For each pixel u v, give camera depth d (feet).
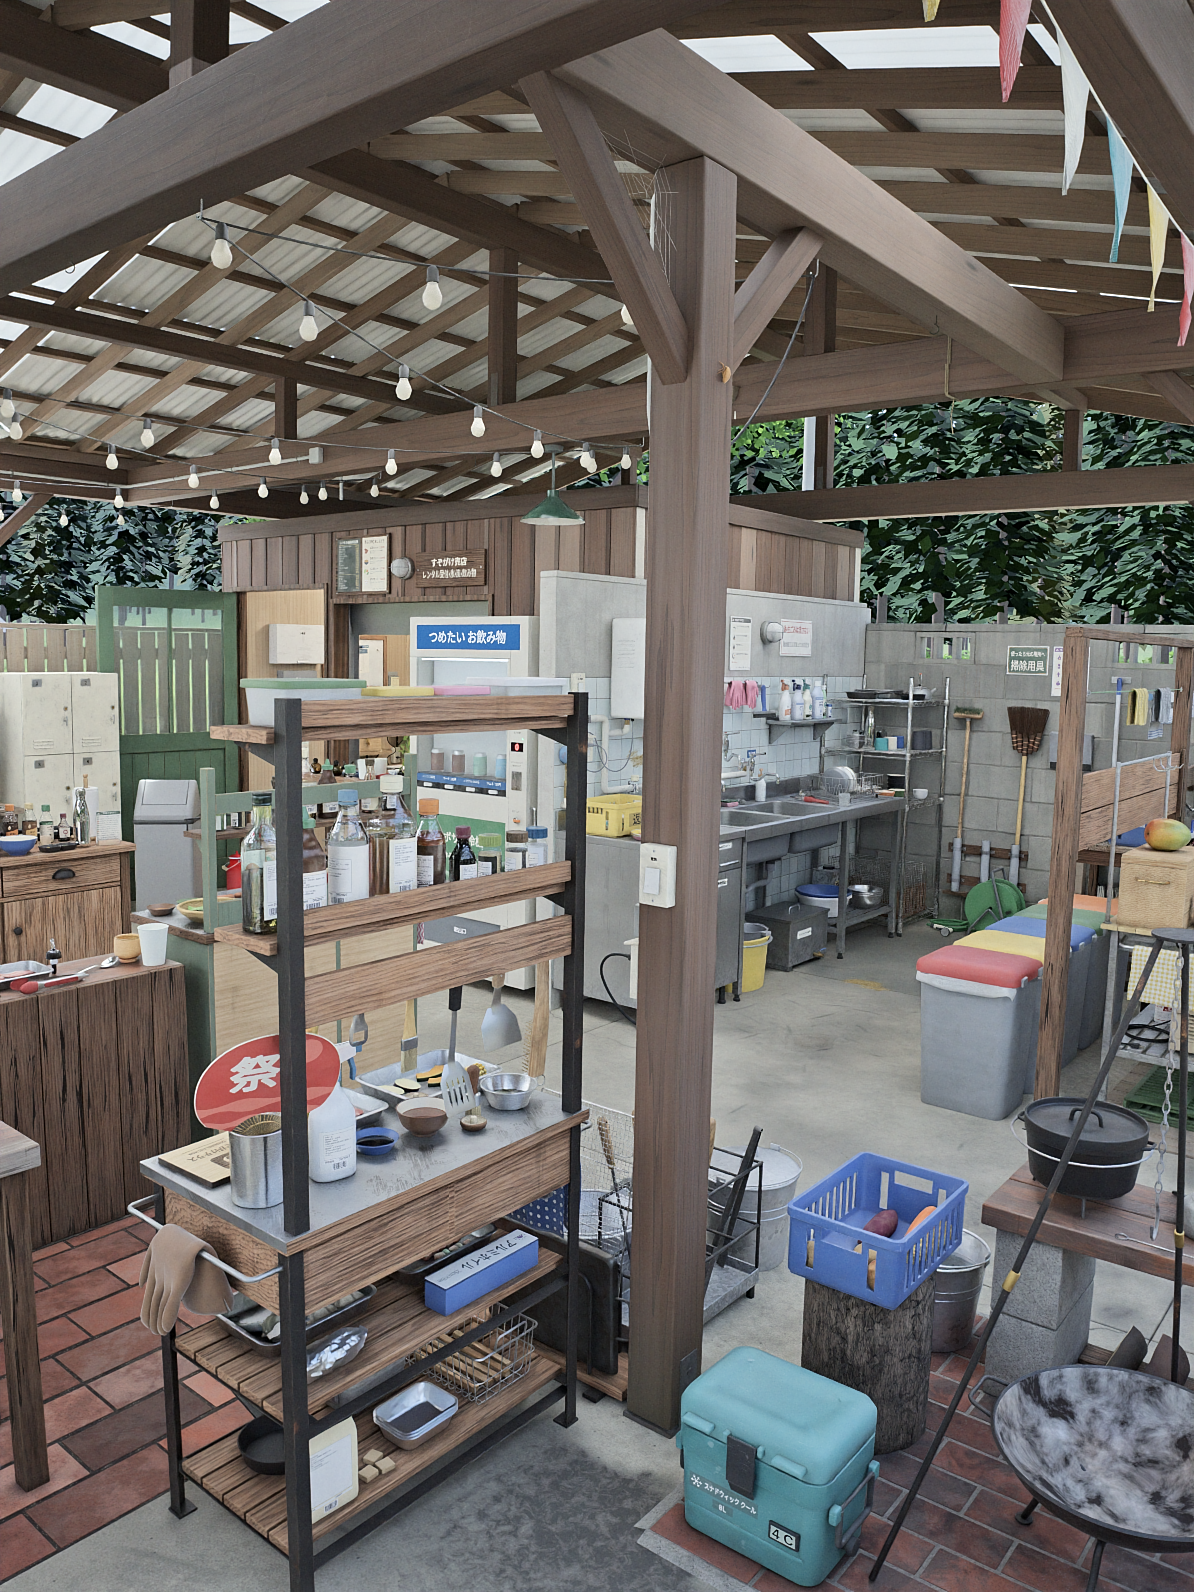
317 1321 6.981
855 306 19.246
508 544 20.834
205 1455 7.128
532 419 17.340
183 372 21.228
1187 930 6.087
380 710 6.281
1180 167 6.987
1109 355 12.214
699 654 7.465
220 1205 6.381
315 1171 6.687
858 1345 7.709
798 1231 7.753
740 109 7.326
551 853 17.657
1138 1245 7.698
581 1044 7.832
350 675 24.641
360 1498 6.804
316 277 18.675
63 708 22.342
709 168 7.116
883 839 25.243
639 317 7.055
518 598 20.806
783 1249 10.433
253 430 24.887
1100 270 14.021
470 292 20.941
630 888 16.803
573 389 25.163
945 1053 14.089
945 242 9.894
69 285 18.225
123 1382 8.434
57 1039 10.335
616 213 6.614
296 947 5.926
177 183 7.627
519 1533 7.066
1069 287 14.277
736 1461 6.696
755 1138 9.543
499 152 14.086
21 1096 10.107
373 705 6.240
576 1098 7.839
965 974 13.766
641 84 6.536
